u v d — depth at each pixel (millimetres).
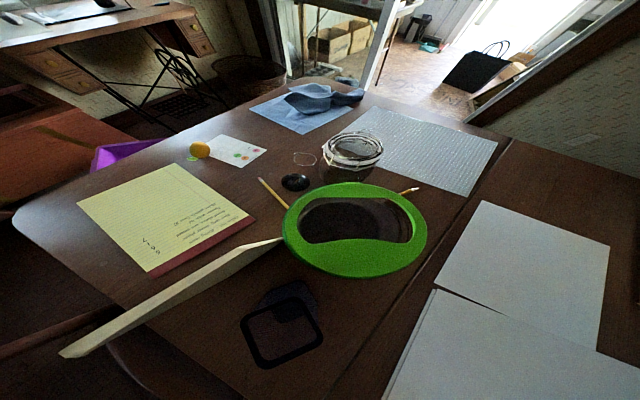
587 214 400
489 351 269
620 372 265
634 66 707
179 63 1068
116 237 324
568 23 1780
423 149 469
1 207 966
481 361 263
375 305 296
